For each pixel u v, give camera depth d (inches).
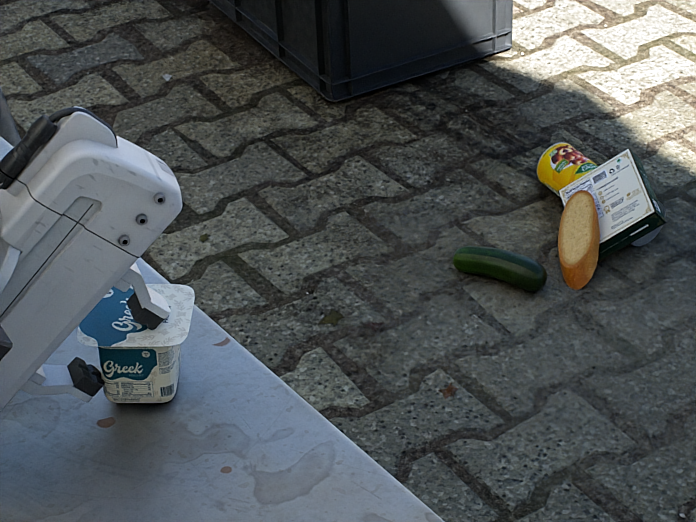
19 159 32.08
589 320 91.47
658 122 109.61
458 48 117.01
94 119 32.26
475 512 78.69
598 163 105.60
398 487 33.89
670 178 103.52
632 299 92.71
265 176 106.19
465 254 94.60
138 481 34.43
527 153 107.04
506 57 118.79
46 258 33.12
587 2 125.91
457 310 92.70
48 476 34.70
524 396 85.95
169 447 35.30
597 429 83.38
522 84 115.08
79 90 117.52
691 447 81.89
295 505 33.57
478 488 80.25
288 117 112.67
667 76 115.02
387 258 97.57
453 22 115.63
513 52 119.19
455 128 110.17
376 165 106.89
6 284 32.47
